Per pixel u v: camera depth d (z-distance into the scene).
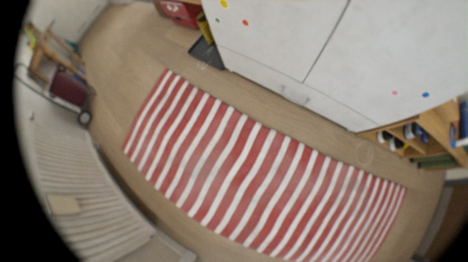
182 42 0.967
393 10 0.155
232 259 0.448
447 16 0.074
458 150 0.204
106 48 1.014
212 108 0.776
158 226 0.495
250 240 0.505
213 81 0.846
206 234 0.513
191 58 0.910
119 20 1.188
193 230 0.516
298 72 0.487
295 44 0.379
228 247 0.485
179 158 0.672
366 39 0.242
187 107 0.779
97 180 0.353
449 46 0.100
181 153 0.683
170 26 1.045
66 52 0.903
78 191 0.179
